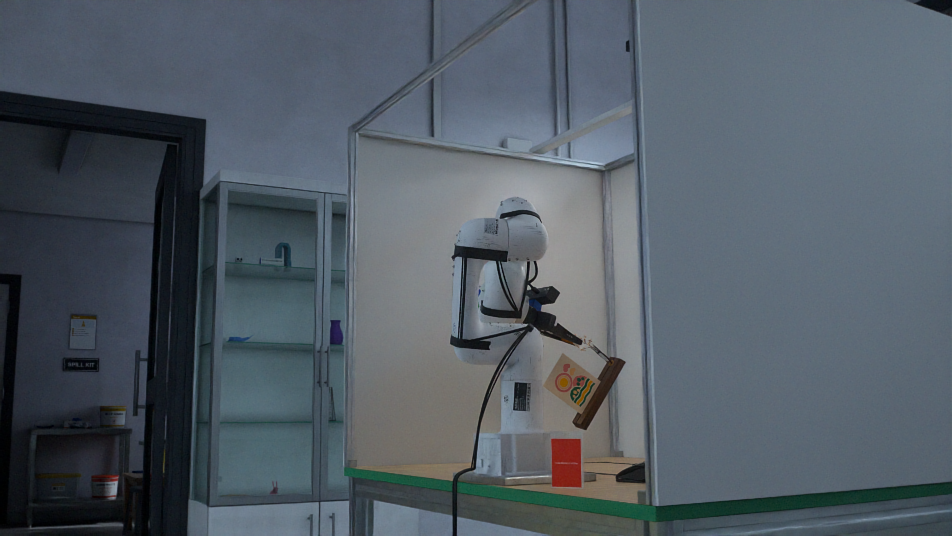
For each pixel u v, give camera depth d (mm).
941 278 1582
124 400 8153
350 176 2323
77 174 6755
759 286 1357
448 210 2471
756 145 1397
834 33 1532
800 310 1393
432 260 2425
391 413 2306
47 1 3855
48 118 3793
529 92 5017
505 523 1564
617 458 2523
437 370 2386
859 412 1427
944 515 1521
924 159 1606
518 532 4595
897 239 1536
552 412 2542
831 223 1458
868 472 1419
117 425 7859
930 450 1501
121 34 3989
